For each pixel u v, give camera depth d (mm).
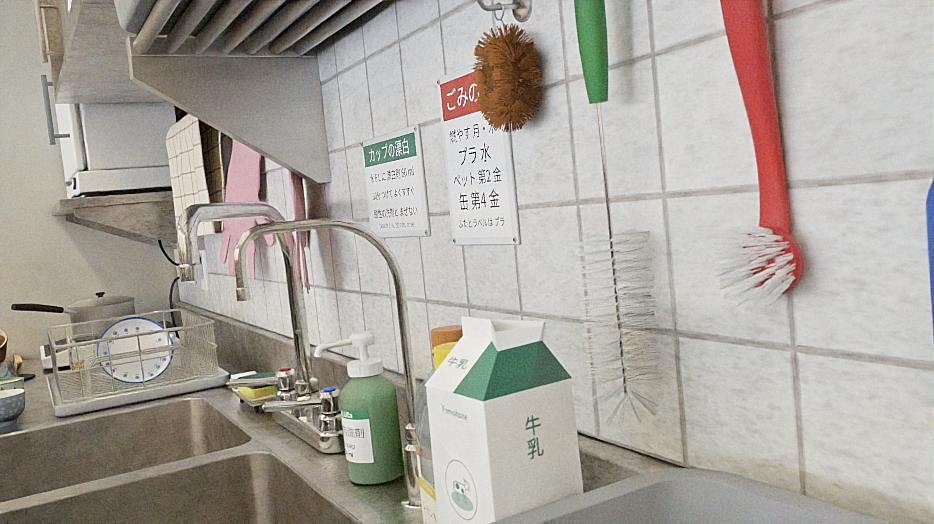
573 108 638
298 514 978
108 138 1835
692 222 541
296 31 985
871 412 442
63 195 2213
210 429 1422
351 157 1059
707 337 542
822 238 455
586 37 553
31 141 2172
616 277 572
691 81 526
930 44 390
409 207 913
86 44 1247
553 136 665
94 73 1469
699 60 518
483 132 753
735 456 533
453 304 858
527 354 458
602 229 625
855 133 430
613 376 581
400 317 810
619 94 589
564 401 487
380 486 892
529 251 718
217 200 1582
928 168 398
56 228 2206
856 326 443
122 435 1403
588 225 639
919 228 406
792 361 484
